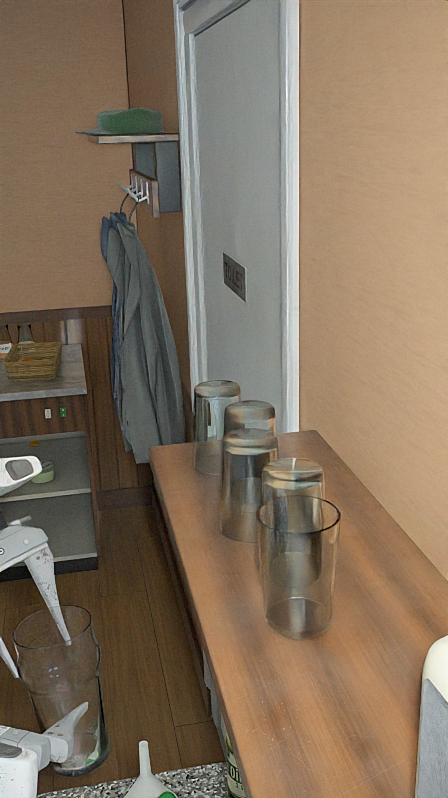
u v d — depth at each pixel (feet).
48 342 11.347
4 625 10.322
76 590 11.051
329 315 3.491
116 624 10.267
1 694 9.060
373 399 3.064
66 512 12.438
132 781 3.987
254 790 1.647
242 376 5.633
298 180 3.708
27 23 10.858
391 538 2.616
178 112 6.732
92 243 11.953
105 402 12.769
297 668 2.009
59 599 10.853
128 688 9.091
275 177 4.289
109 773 7.904
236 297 5.582
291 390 4.047
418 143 2.481
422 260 2.530
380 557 2.505
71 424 10.573
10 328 12.101
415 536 2.790
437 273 2.436
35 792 1.878
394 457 2.911
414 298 2.615
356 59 2.913
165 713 8.686
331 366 3.530
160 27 7.725
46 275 11.968
